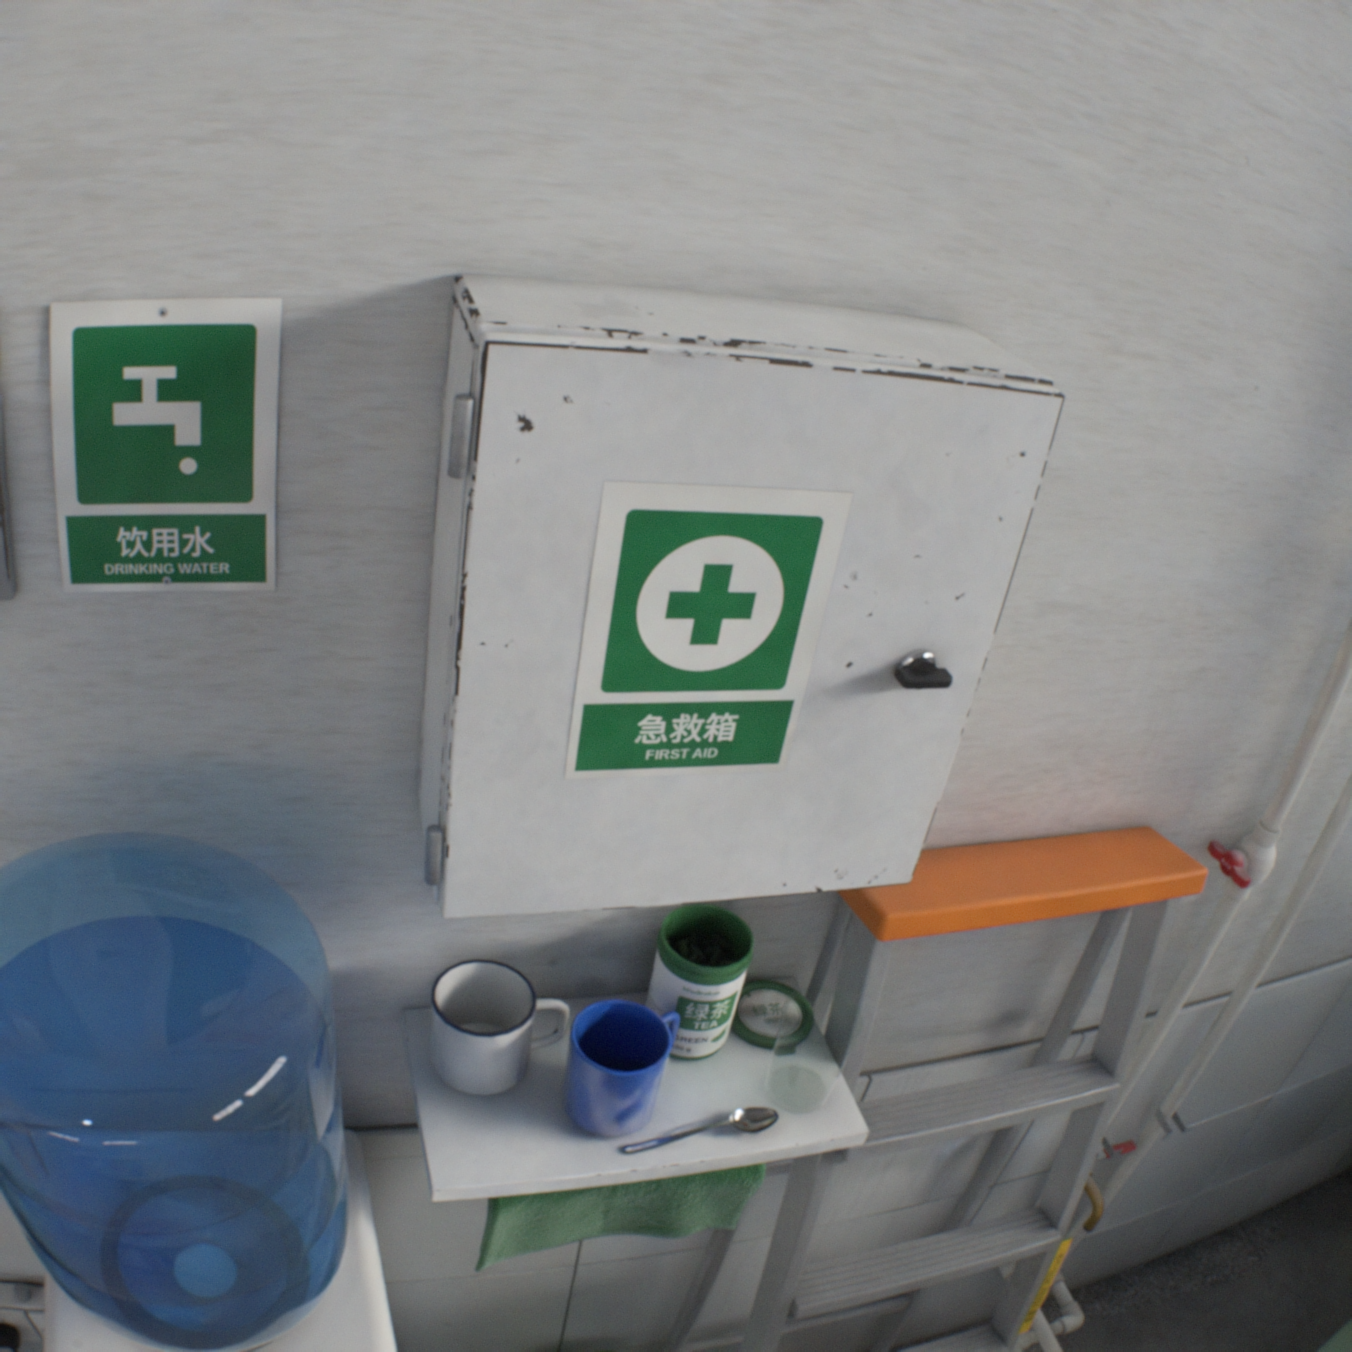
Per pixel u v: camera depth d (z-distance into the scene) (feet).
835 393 2.086
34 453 2.143
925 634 2.443
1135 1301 6.181
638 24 2.041
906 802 2.697
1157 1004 4.491
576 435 1.995
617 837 2.506
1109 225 2.542
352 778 2.792
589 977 3.391
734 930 3.270
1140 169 2.478
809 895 3.459
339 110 1.979
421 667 2.684
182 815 2.709
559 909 2.574
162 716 2.554
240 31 1.831
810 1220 3.542
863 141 2.291
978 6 2.170
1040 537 2.983
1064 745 3.434
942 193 2.400
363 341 2.245
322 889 2.948
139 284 2.039
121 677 2.471
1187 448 2.965
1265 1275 6.316
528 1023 2.963
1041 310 2.622
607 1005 3.022
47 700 2.441
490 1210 3.106
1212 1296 6.185
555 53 2.034
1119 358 2.752
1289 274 2.749
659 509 2.114
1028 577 3.043
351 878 2.955
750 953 3.127
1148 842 3.633
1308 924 4.601
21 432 2.110
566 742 2.335
